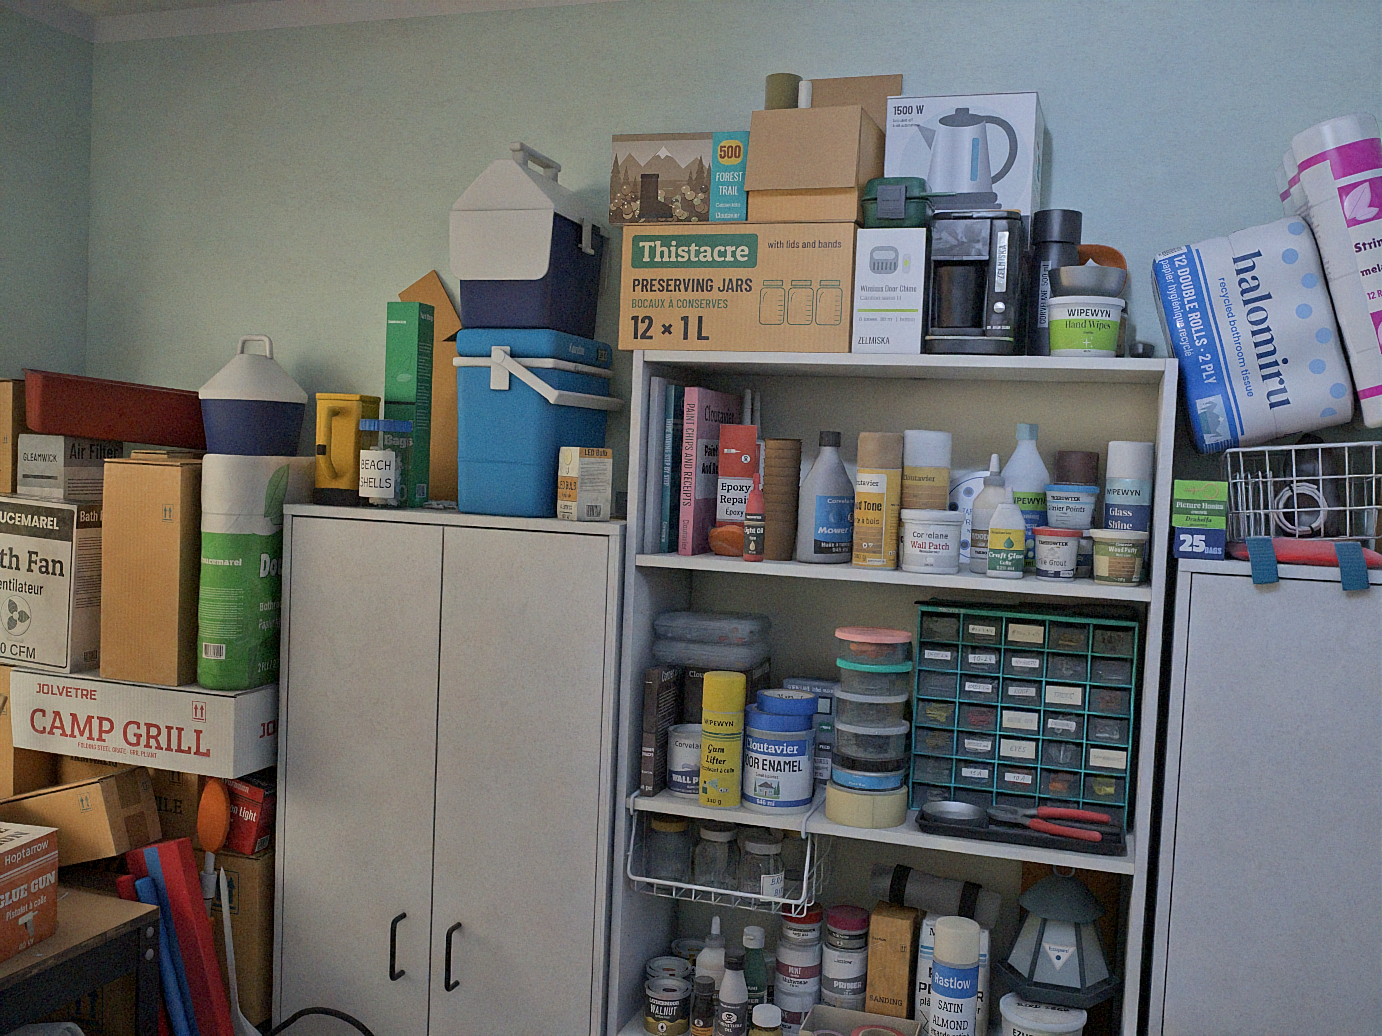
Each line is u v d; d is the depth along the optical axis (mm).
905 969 1963
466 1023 2070
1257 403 1723
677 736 2003
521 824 2026
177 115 2558
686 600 2216
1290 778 1673
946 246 1806
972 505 2066
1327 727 1657
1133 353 1747
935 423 2099
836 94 2125
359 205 2434
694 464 1977
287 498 2182
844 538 1957
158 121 2573
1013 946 1955
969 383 2080
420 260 2397
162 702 2127
